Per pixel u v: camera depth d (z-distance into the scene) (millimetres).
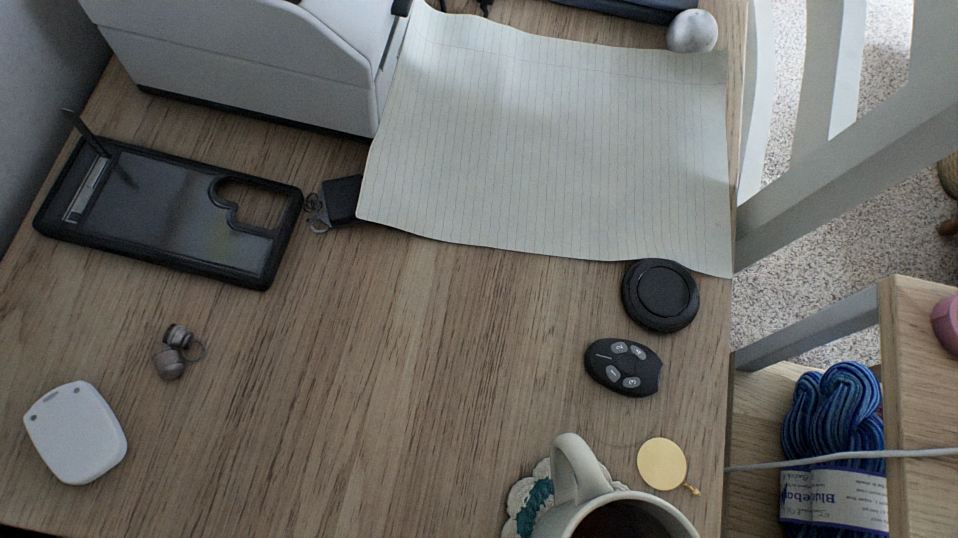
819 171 417
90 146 442
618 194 484
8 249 423
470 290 444
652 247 462
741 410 598
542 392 423
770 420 597
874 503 483
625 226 473
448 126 491
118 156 441
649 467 411
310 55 387
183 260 418
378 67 426
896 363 394
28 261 421
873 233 1372
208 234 426
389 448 400
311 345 419
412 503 390
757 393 606
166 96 467
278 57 395
